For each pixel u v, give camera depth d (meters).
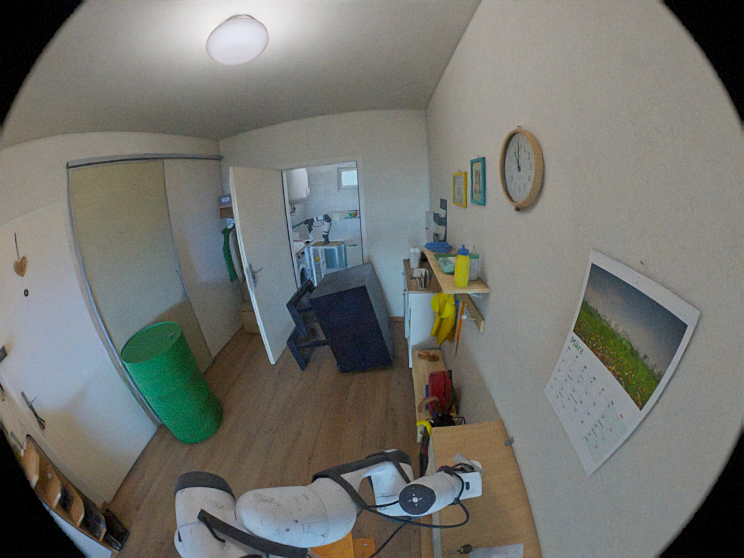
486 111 0.835
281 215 2.667
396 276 2.984
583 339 0.403
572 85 0.311
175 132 1.649
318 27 0.750
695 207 0.108
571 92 0.325
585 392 0.364
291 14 0.603
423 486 0.339
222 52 0.575
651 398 0.176
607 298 0.334
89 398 0.753
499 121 0.743
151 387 1.120
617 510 0.126
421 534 0.819
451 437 0.761
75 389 0.644
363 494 1.156
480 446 0.698
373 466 0.390
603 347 0.333
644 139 0.179
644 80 0.115
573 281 0.462
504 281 0.880
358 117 2.329
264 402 1.917
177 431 1.287
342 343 2.168
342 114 2.323
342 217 5.000
